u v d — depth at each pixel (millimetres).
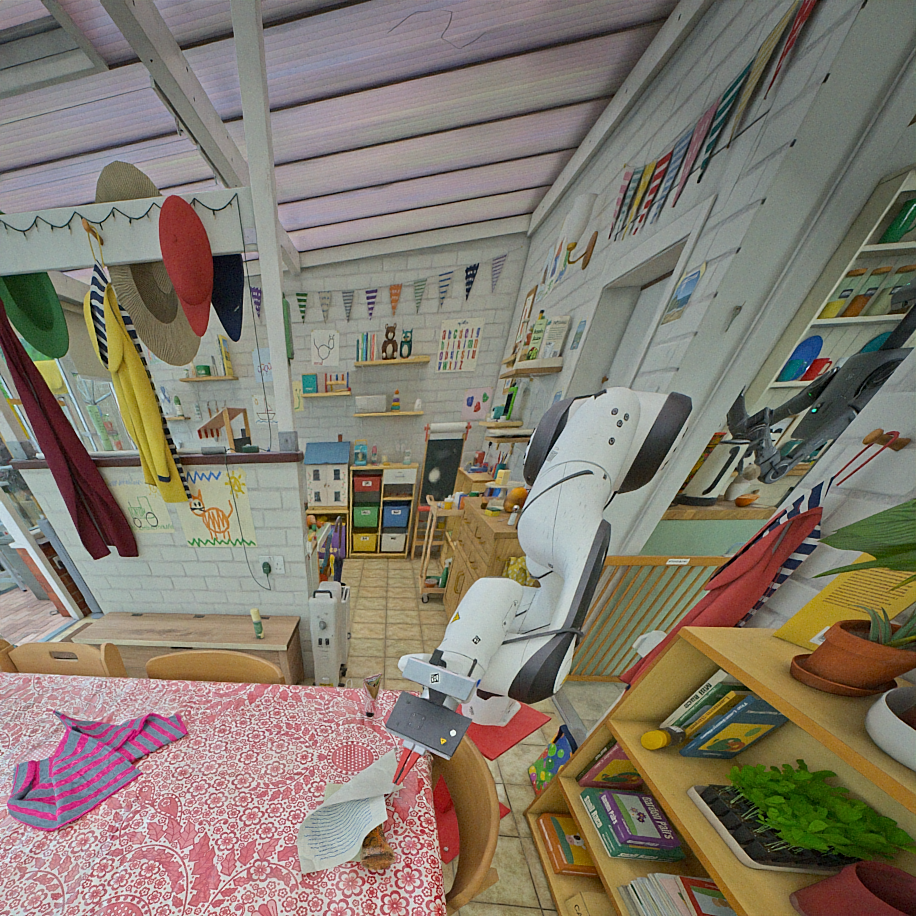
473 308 2848
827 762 692
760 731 783
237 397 3431
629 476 475
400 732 492
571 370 1808
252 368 3263
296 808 604
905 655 501
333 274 2798
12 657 1065
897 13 739
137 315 1216
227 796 627
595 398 406
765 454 1562
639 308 1583
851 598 621
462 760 680
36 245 1079
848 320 1975
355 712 795
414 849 534
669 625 1767
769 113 910
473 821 610
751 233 950
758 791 662
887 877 541
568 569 435
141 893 502
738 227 970
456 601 2464
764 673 629
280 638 1734
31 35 1210
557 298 2066
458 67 1372
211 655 952
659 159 1283
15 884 517
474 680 355
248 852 545
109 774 660
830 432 1475
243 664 948
